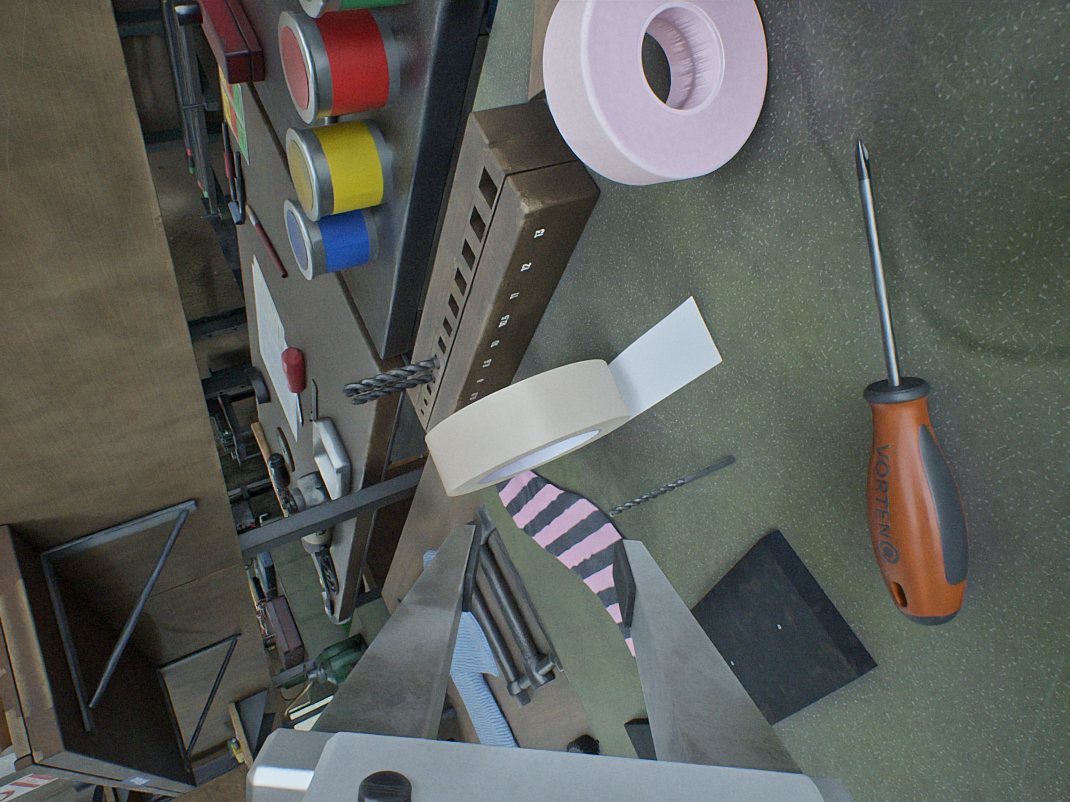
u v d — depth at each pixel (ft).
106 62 1.063
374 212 2.150
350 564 4.614
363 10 1.678
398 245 2.057
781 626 1.049
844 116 0.767
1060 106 0.599
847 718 1.038
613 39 0.732
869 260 0.792
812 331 0.887
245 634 4.269
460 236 1.345
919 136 0.705
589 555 1.573
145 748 2.900
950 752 0.897
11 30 0.970
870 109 0.740
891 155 0.735
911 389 0.733
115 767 2.356
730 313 0.999
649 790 0.314
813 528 0.985
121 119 1.150
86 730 2.071
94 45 1.035
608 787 0.313
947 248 0.714
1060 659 0.739
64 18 0.987
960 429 0.759
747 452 1.053
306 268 2.187
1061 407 0.667
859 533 0.918
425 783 0.305
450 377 1.609
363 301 2.528
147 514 2.367
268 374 5.126
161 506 2.364
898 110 0.715
